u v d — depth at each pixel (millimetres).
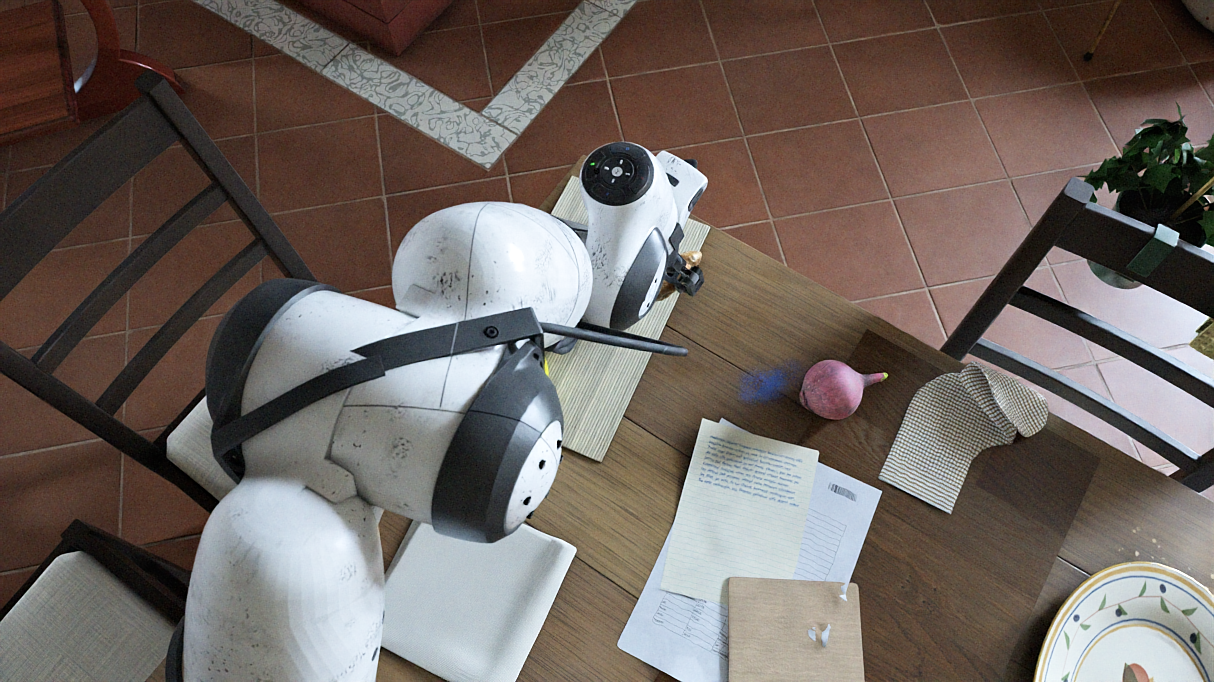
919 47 2356
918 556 1033
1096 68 2326
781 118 2256
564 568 1020
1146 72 2320
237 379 499
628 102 2277
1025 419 1098
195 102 2277
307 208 2142
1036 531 1046
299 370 493
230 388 501
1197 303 1085
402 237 2107
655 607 1011
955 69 2325
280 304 513
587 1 2427
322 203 2148
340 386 482
